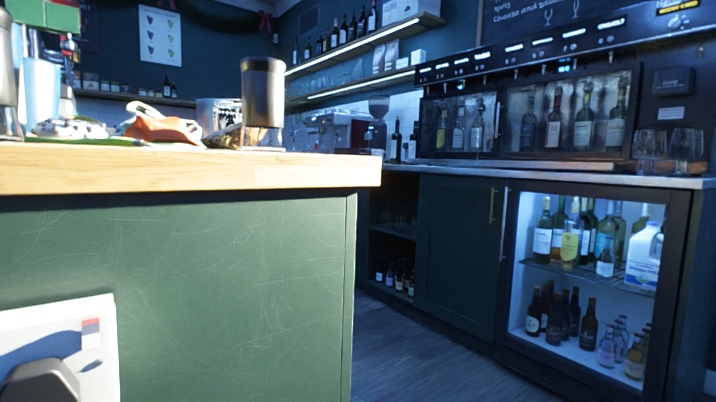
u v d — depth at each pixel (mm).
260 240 393
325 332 460
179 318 351
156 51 4012
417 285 2028
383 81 2881
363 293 2500
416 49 2776
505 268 1568
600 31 1412
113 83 3674
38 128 457
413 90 2820
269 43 4781
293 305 427
